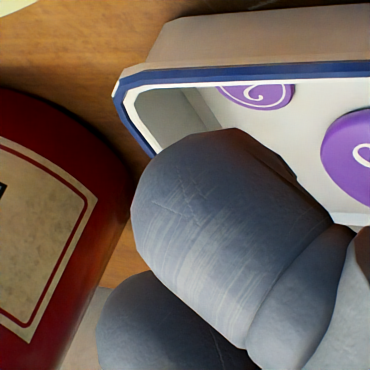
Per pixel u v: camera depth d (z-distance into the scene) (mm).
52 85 314
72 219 316
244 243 66
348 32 219
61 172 315
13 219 301
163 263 71
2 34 298
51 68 305
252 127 285
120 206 340
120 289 90
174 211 69
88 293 330
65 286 313
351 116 257
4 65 314
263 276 65
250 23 239
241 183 68
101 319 89
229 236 67
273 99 264
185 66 235
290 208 67
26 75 315
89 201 322
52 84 314
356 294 61
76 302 321
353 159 269
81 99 315
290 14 233
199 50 241
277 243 66
